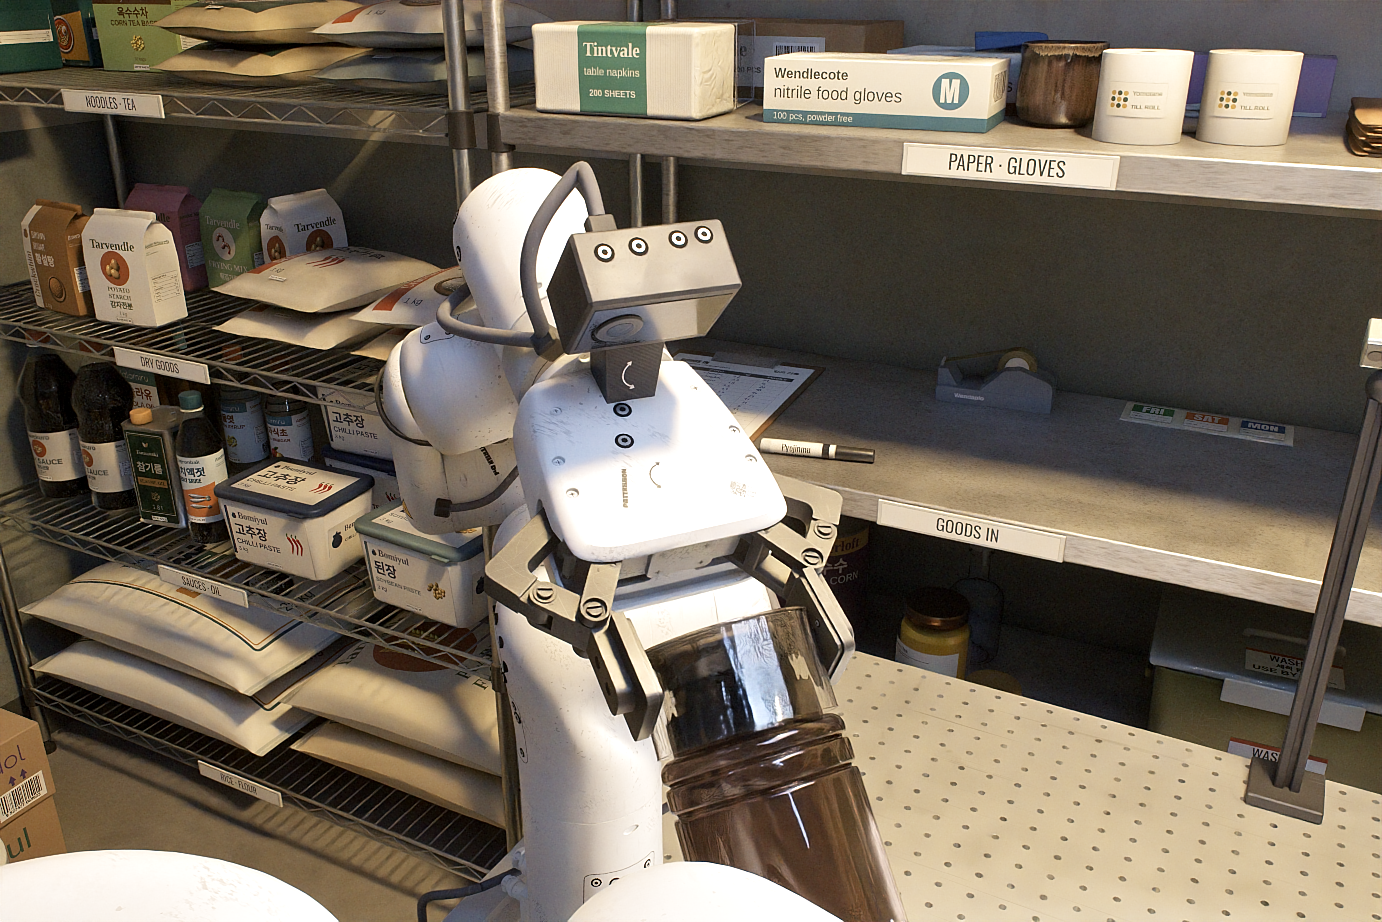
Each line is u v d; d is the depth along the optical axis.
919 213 1.604
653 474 0.484
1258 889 0.909
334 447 2.019
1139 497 1.261
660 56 1.226
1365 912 0.887
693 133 1.217
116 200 2.330
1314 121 1.243
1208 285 1.467
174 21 1.625
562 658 0.684
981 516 1.221
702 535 0.475
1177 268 1.476
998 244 1.569
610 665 0.436
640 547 0.464
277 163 2.114
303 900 0.285
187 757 2.344
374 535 1.737
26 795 1.848
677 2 1.633
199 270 2.079
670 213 1.738
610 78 1.258
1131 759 1.059
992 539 1.219
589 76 1.268
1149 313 1.511
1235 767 1.049
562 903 0.764
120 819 2.172
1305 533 1.180
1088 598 1.689
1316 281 1.409
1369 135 0.997
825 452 1.352
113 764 2.323
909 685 1.169
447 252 2.007
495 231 0.568
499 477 0.956
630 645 0.434
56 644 2.388
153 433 1.982
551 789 0.729
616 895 0.248
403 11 1.473
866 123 1.190
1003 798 1.010
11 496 2.172
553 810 0.736
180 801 2.220
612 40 1.243
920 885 0.914
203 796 2.233
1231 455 1.370
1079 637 1.717
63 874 0.266
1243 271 1.443
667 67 1.227
